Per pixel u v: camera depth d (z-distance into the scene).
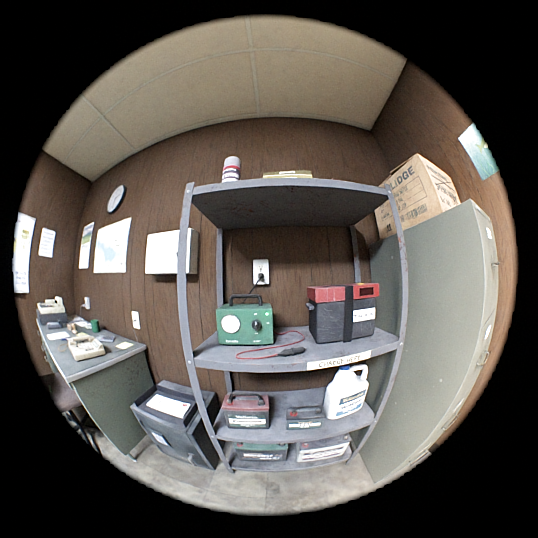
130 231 0.852
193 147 0.894
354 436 0.479
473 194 0.184
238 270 0.788
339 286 0.518
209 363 0.384
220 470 0.301
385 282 0.607
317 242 0.783
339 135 0.855
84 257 0.876
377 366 0.566
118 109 0.363
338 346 0.443
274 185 0.425
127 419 0.324
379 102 0.504
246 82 0.542
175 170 0.878
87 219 0.925
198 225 0.822
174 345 0.763
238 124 0.900
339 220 0.691
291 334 0.623
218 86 0.544
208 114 0.799
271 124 0.885
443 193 0.270
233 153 0.865
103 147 0.637
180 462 0.279
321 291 0.492
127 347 0.635
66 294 0.727
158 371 0.748
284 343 0.527
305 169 0.829
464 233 0.171
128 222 0.860
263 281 0.747
